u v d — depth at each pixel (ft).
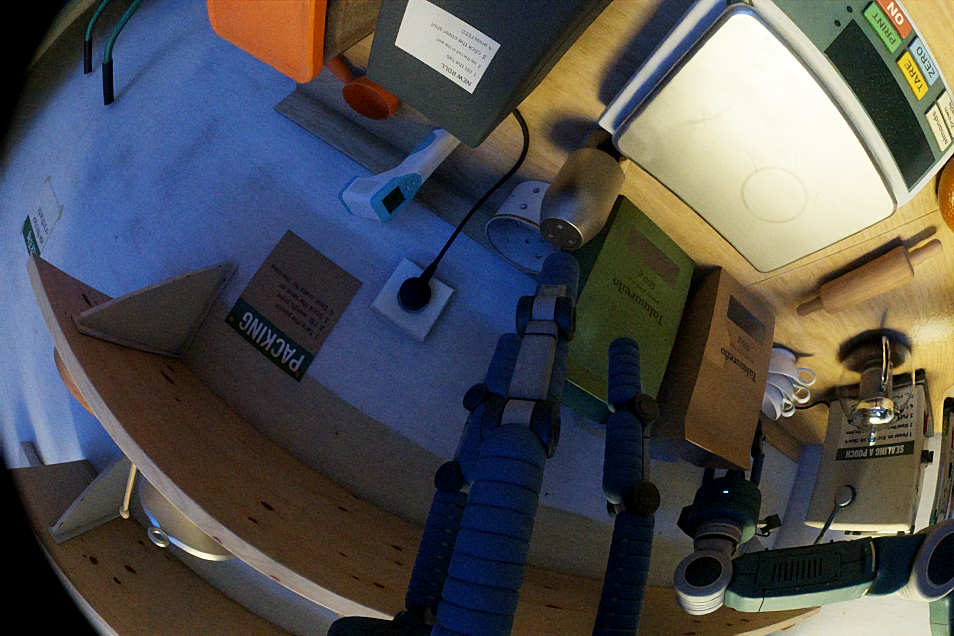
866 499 0.986
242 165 1.393
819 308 1.141
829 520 1.081
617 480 0.388
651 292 1.310
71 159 0.677
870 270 0.860
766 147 0.634
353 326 1.482
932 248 0.593
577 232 0.963
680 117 0.699
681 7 0.650
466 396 0.536
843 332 1.266
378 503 1.301
